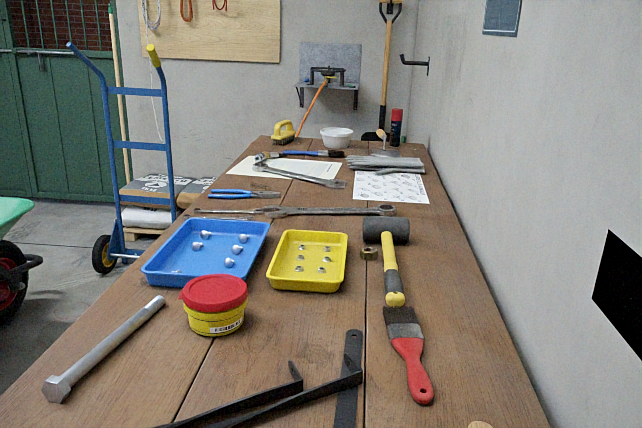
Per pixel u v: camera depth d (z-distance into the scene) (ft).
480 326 2.723
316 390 2.115
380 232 3.624
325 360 2.402
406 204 4.540
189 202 9.502
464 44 4.703
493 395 2.213
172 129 10.713
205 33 9.934
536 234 2.507
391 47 9.798
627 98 1.715
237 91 10.328
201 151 10.826
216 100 10.426
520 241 2.745
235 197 4.494
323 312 2.800
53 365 2.300
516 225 2.832
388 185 5.053
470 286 3.140
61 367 2.289
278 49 9.925
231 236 3.702
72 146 11.194
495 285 3.179
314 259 3.391
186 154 10.877
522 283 2.671
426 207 4.483
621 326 1.664
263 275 3.181
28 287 8.149
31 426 1.957
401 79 9.986
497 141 3.340
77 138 11.121
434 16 7.042
